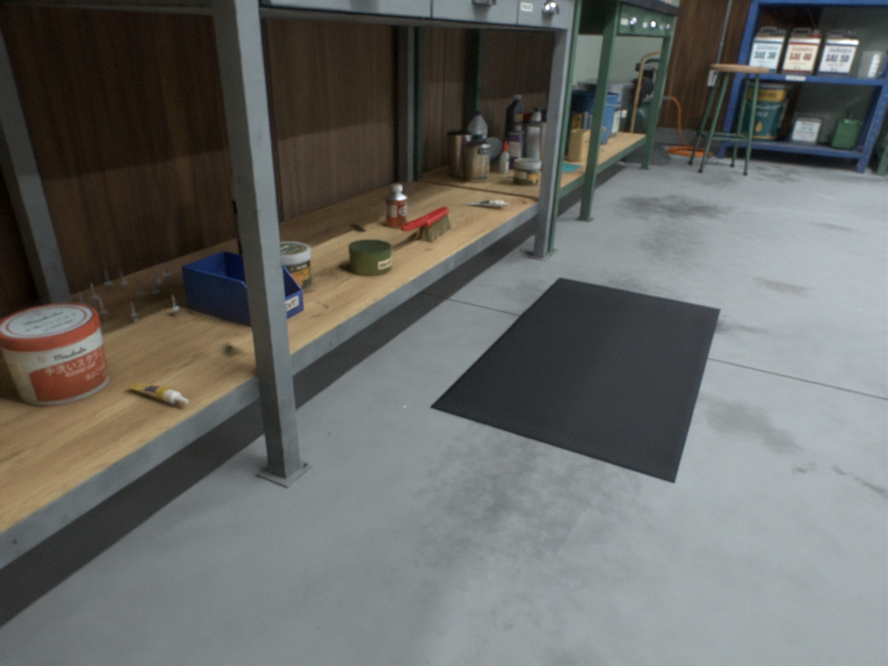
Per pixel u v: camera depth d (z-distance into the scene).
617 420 1.267
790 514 1.035
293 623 0.813
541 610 0.845
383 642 0.792
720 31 4.306
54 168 1.200
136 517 0.977
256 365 0.985
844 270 2.184
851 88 4.097
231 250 1.548
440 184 2.336
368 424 1.230
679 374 1.452
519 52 3.140
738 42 4.283
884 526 1.016
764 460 1.167
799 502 1.063
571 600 0.861
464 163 2.353
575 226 2.578
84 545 0.921
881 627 0.838
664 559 0.935
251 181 0.839
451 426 1.233
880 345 1.639
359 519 0.990
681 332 1.663
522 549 0.944
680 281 2.027
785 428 1.268
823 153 3.943
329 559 0.913
